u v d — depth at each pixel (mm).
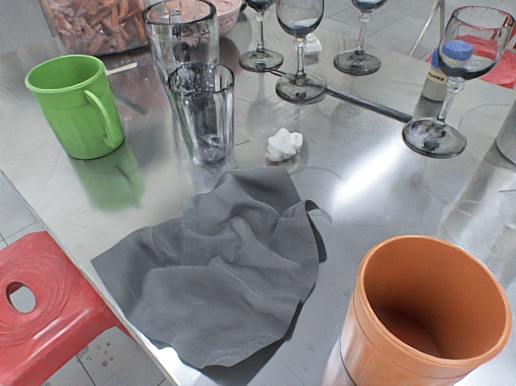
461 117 498
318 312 308
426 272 259
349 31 2479
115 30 628
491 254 343
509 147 428
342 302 314
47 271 692
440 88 510
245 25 737
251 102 538
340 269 337
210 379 273
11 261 710
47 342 595
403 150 452
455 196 396
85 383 965
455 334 256
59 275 686
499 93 537
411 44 2318
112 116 444
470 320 238
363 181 416
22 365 571
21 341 598
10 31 1648
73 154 452
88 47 630
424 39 2361
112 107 441
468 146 454
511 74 1153
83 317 625
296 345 289
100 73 408
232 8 697
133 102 546
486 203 388
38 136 493
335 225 373
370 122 495
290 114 514
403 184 411
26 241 741
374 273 260
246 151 459
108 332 1060
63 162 454
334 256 347
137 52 664
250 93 556
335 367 277
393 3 2817
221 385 270
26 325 620
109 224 382
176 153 460
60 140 443
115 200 406
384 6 2778
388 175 422
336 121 500
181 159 452
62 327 612
